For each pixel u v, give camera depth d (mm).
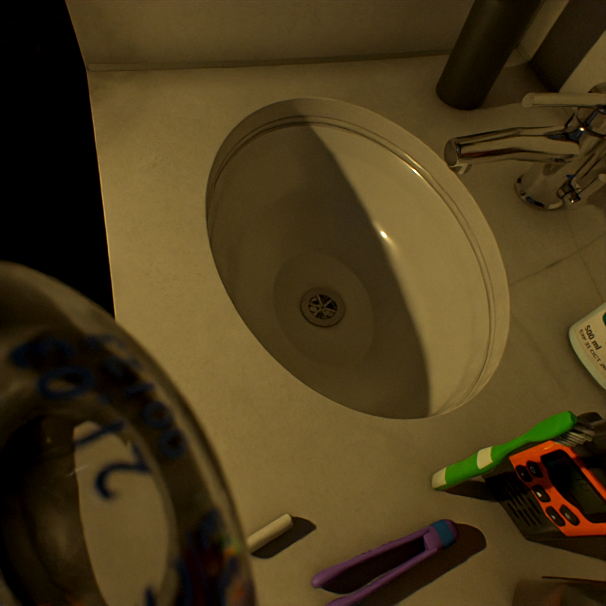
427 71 668
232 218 622
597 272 515
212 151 536
